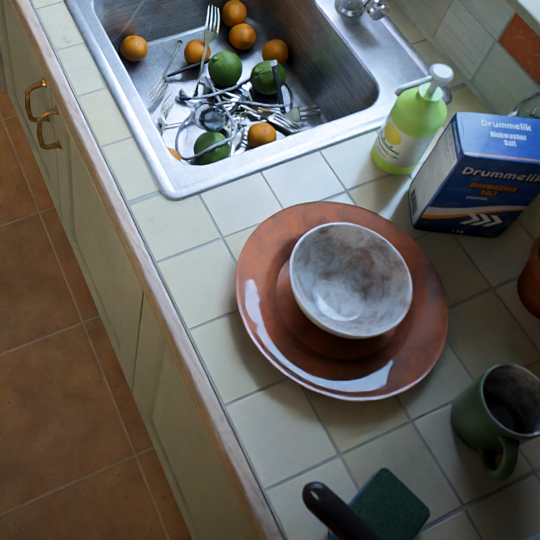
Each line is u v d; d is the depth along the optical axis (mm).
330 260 1014
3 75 2134
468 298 1014
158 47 1483
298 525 851
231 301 1003
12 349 1876
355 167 1130
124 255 1307
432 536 848
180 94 1417
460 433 900
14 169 2178
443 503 867
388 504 836
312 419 918
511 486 879
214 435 912
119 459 1732
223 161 1128
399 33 1284
